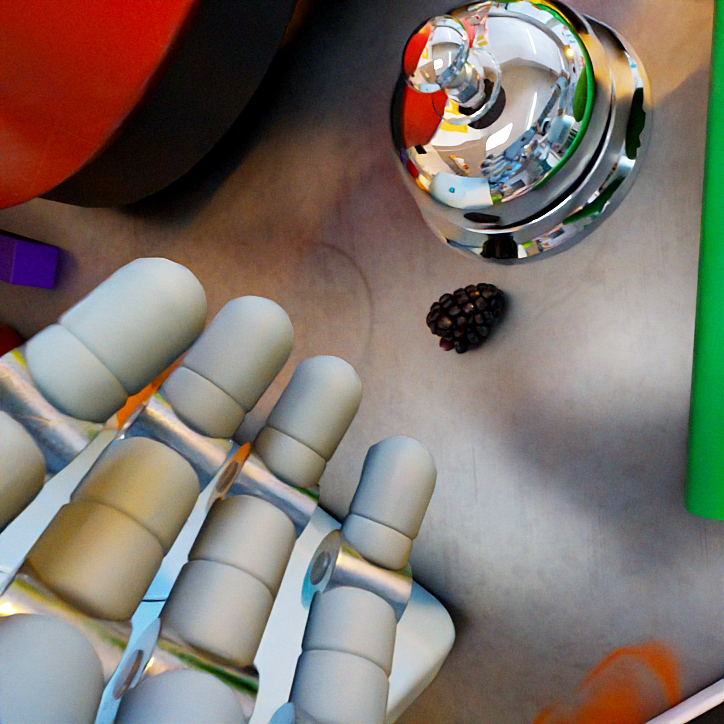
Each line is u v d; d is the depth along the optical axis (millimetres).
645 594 200
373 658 102
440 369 235
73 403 73
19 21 169
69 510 86
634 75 190
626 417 201
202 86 233
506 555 224
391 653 107
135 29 189
